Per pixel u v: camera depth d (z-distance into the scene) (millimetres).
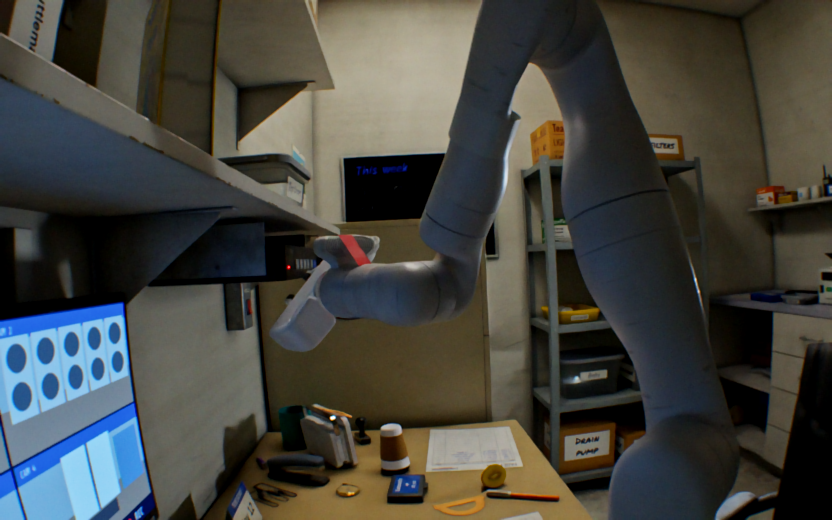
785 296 2018
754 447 2162
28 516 293
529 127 2624
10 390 308
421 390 1406
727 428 341
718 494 289
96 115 207
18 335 329
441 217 489
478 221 486
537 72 2630
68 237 515
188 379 863
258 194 528
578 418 2409
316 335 672
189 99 457
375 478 1023
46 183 320
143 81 542
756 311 2666
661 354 367
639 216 347
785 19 2265
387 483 995
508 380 2604
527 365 2610
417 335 1407
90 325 451
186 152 329
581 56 427
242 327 1118
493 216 498
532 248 2486
